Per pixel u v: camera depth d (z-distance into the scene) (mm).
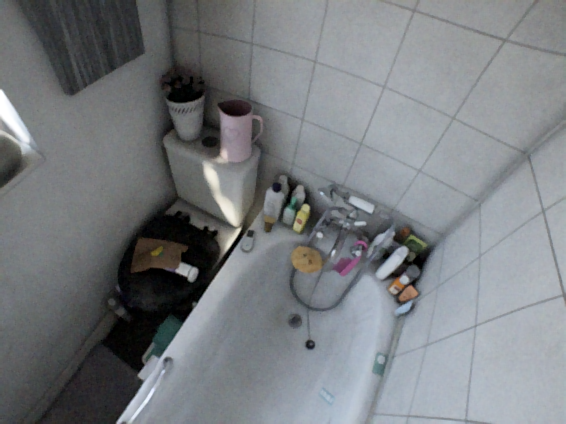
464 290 640
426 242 989
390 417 659
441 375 555
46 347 931
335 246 984
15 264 694
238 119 852
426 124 688
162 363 826
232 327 1210
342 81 728
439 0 475
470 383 455
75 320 1053
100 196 940
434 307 763
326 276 1203
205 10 744
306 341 1268
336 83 741
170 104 900
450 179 761
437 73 580
